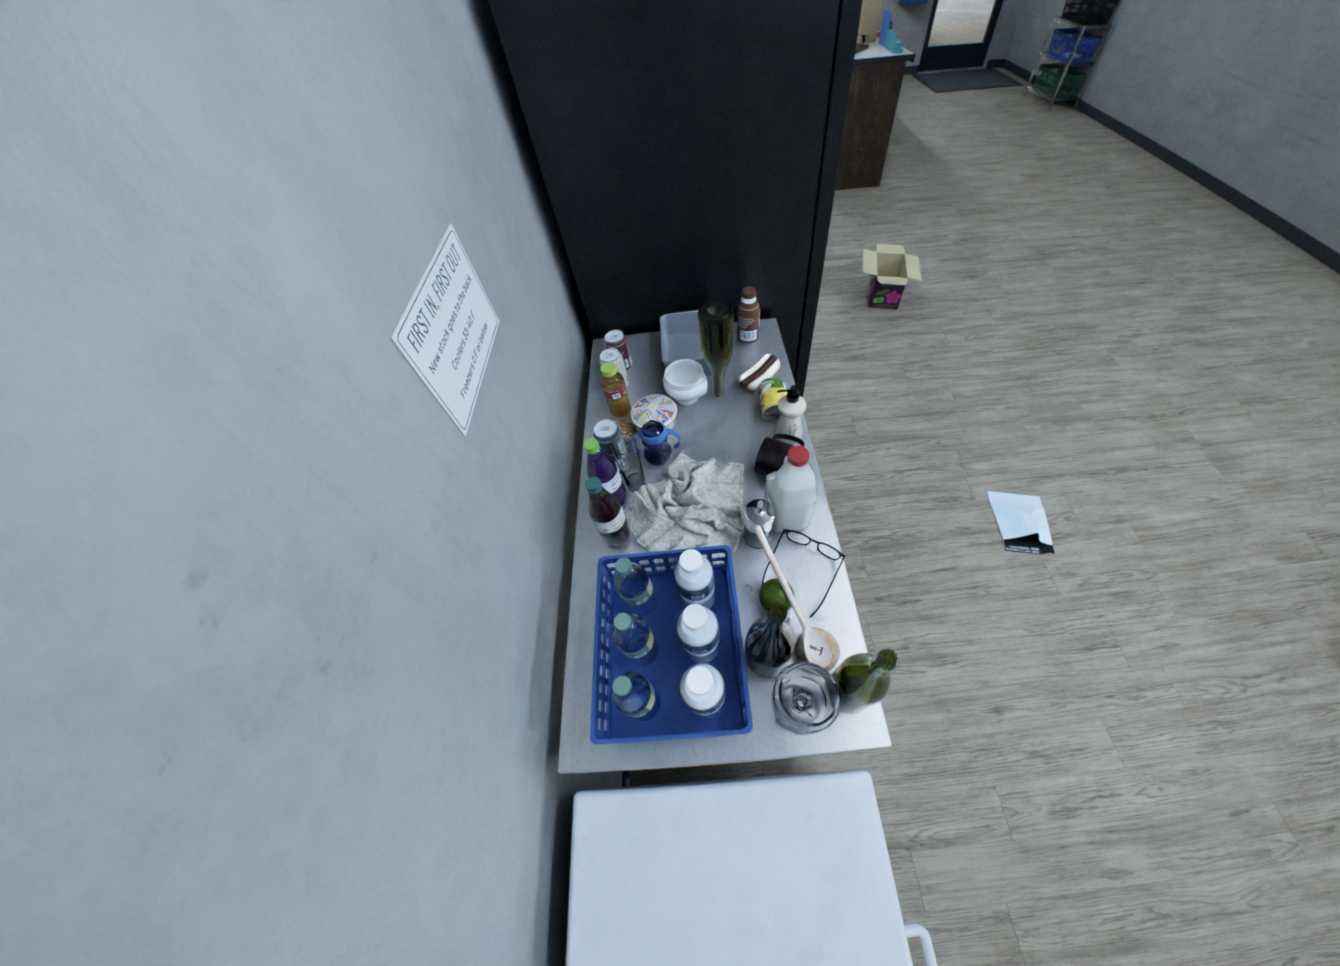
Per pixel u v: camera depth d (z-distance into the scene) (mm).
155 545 283
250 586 347
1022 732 1487
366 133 532
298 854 353
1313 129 2680
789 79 966
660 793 807
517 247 1026
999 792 1400
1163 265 2854
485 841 633
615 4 846
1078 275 2862
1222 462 1985
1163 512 1879
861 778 789
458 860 565
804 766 1505
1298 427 2048
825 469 2183
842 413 2370
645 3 848
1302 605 1599
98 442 258
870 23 3161
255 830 322
